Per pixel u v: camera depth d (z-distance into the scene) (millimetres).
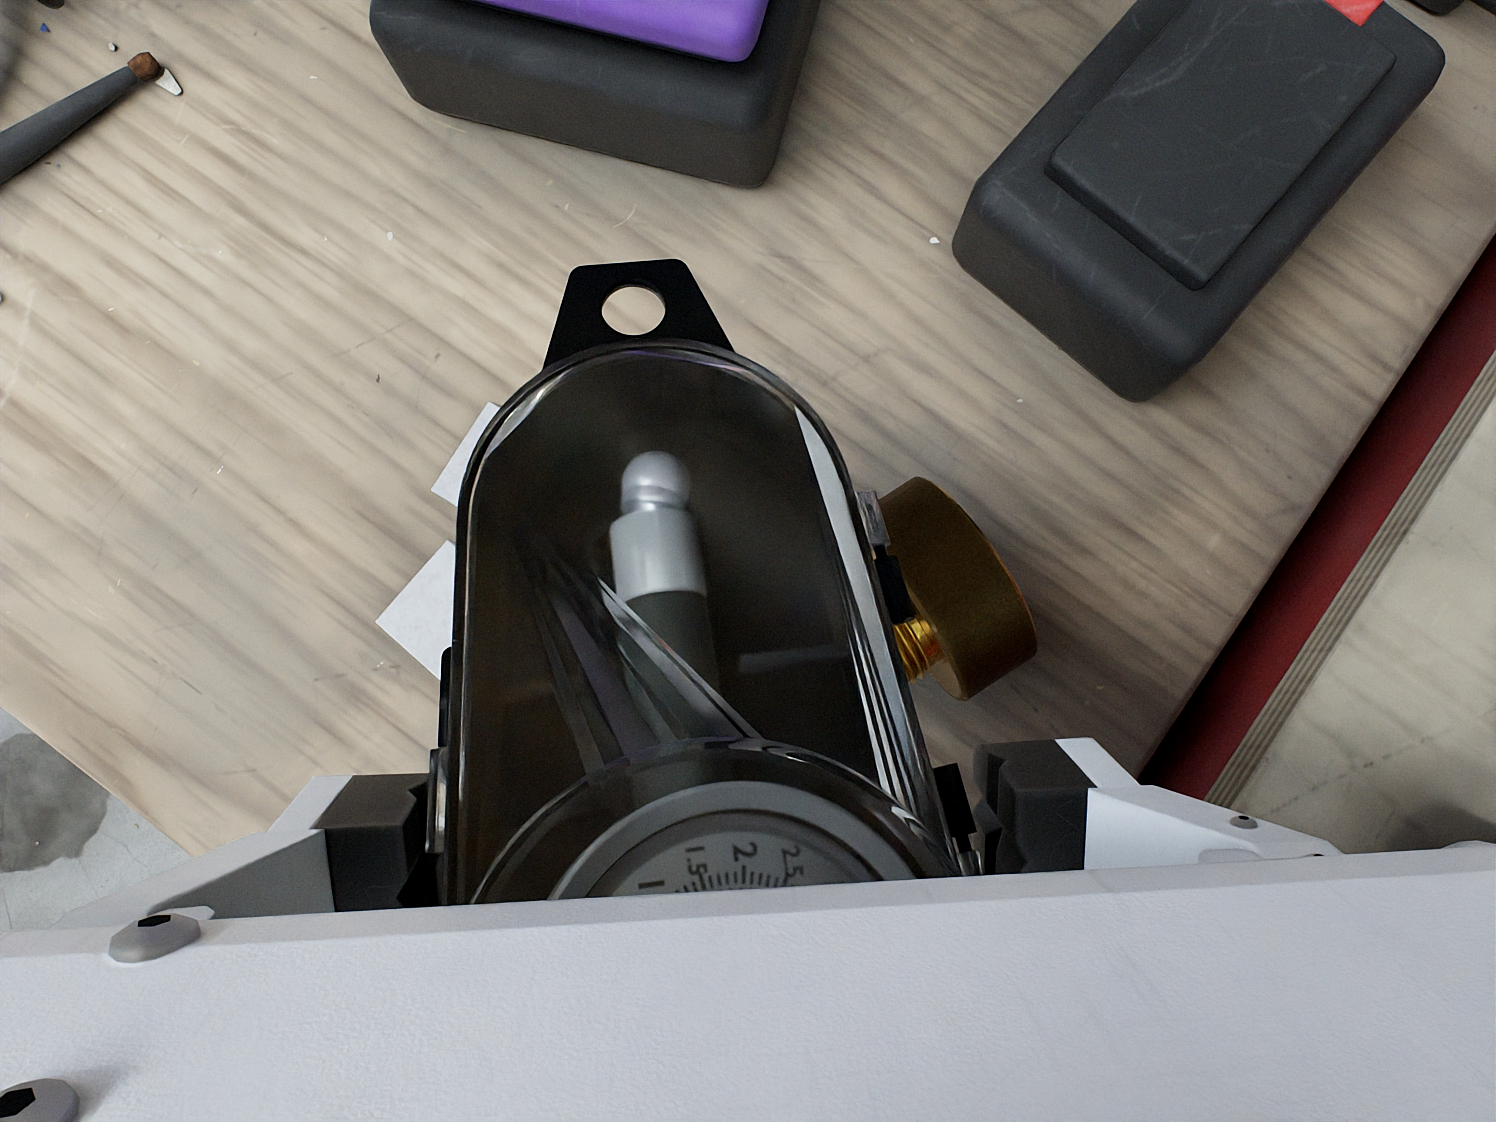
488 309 296
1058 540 283
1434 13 299
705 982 68
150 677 285
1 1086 61
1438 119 295
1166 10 256
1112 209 243
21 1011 67
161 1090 60
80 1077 61
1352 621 211
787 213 297
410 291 297
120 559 289
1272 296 289
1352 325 288
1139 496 284
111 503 292
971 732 277
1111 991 66
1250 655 288
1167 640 278
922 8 303
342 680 283
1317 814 204
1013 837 117
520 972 70
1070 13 302
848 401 289
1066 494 284
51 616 288
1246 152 243
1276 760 206
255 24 309
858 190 297
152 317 298
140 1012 67
